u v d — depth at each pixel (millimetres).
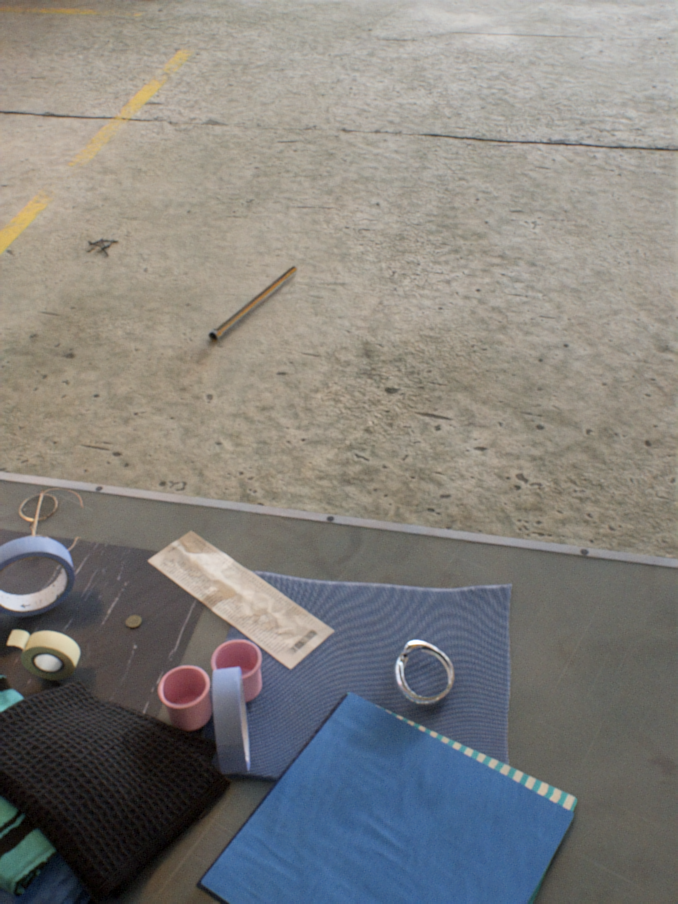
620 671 1013
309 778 924
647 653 1029
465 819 889
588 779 922
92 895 825
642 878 848
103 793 870
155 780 908
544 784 917
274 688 1011
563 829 878
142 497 1239
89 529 1199
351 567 1136
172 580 1129
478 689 1001
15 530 1202
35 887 826
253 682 984
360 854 867
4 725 903
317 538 1174
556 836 873
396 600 1094
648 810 896
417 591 1103
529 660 1028
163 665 1038
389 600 1095
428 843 873
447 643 1047
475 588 1101
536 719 973
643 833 879
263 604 1096
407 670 1022
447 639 1051
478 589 1100
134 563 1152
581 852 868
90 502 1236
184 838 891
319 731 964
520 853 863
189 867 870
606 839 876
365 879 850
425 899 835
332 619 1078
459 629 1061
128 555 1162
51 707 946
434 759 935
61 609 1102
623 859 862
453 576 1120
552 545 1151
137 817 873
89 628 1079
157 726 973
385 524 1187
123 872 844
